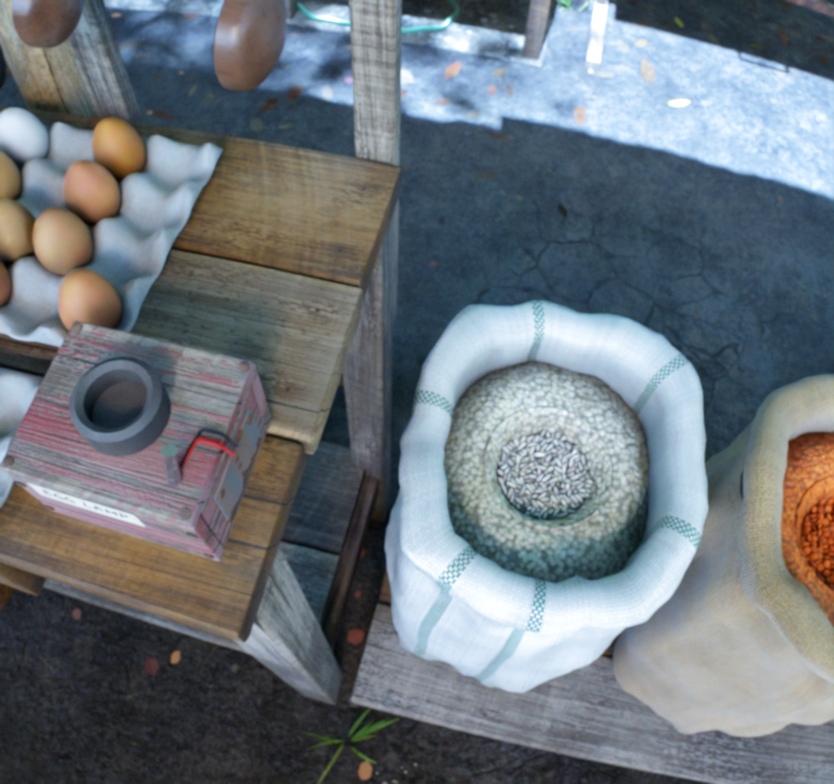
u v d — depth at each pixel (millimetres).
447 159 1681
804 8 2115
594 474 598
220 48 397
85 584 413
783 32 2022
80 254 488
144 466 369
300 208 549
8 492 417
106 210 510
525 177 1660
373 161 575
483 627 572
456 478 580
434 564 495
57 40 436
